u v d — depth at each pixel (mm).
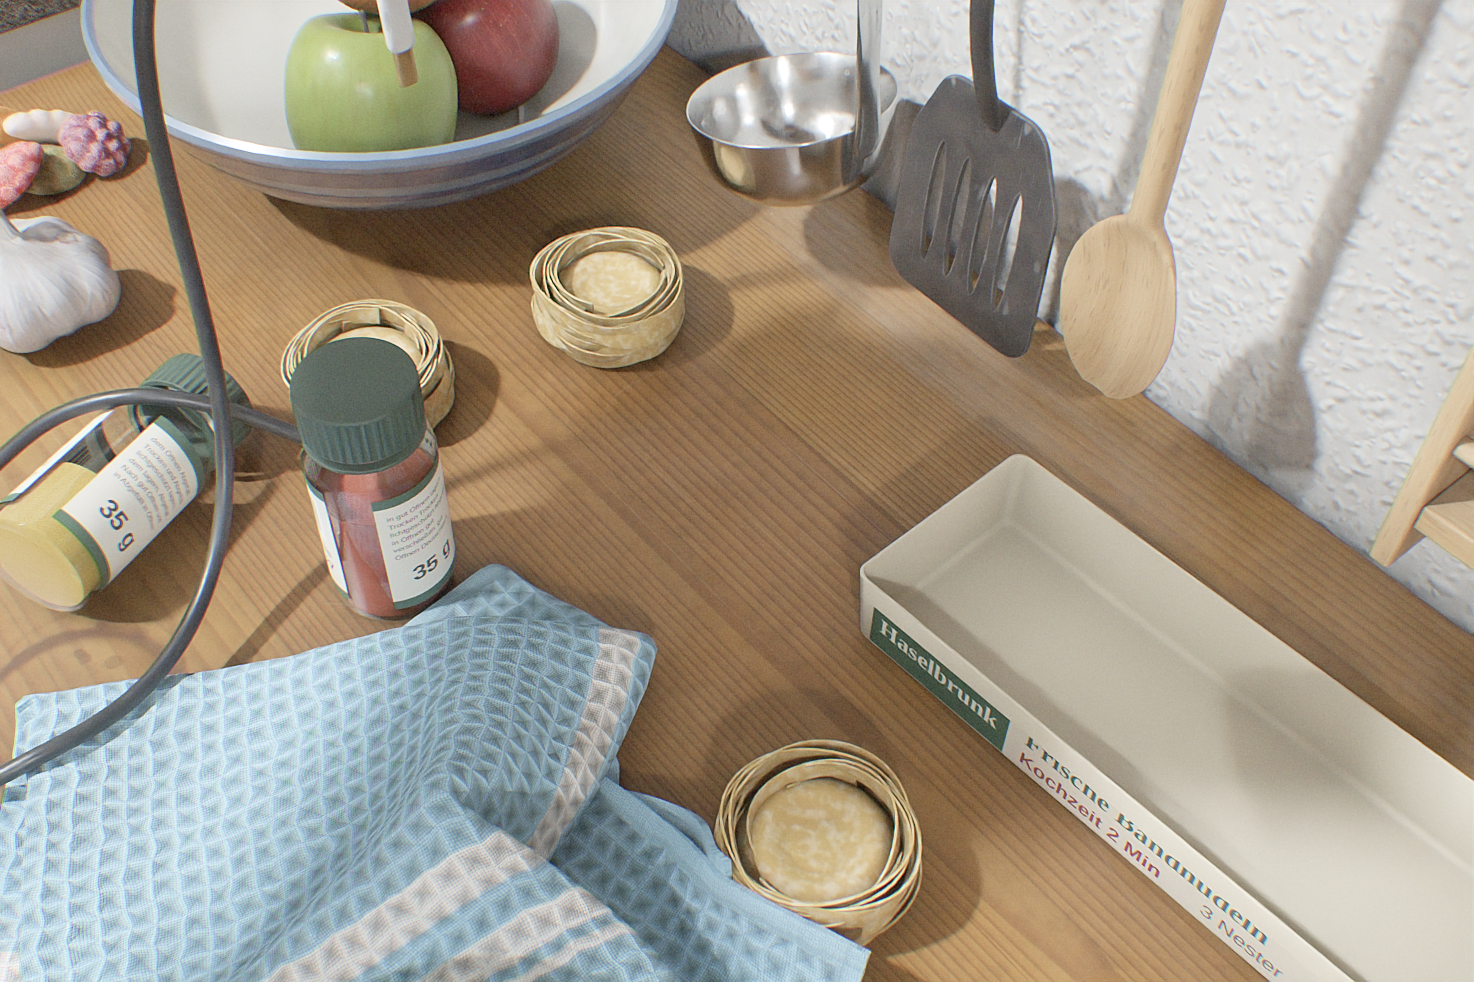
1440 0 470
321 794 489
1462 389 446
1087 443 625
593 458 614
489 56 696
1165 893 499
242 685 524
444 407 617
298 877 470
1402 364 543
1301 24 511
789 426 627
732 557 583
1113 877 502
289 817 486
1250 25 527
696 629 561
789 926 461
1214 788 523
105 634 553
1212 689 548
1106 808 495
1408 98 493
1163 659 556
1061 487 566
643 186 724
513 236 698
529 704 490
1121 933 490
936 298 638
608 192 720
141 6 450
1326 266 549
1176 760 529
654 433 623
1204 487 611
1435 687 553
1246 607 574
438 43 664
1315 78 517
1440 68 480
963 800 519
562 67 741
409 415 499
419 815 433
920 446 622
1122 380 558
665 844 489
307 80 646
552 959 424
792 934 462
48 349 645
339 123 648
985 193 589
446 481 604
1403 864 506
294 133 663
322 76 643
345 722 507
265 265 682
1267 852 508
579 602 568
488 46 693
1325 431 585
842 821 492
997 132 570
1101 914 494
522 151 628
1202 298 602
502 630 520
